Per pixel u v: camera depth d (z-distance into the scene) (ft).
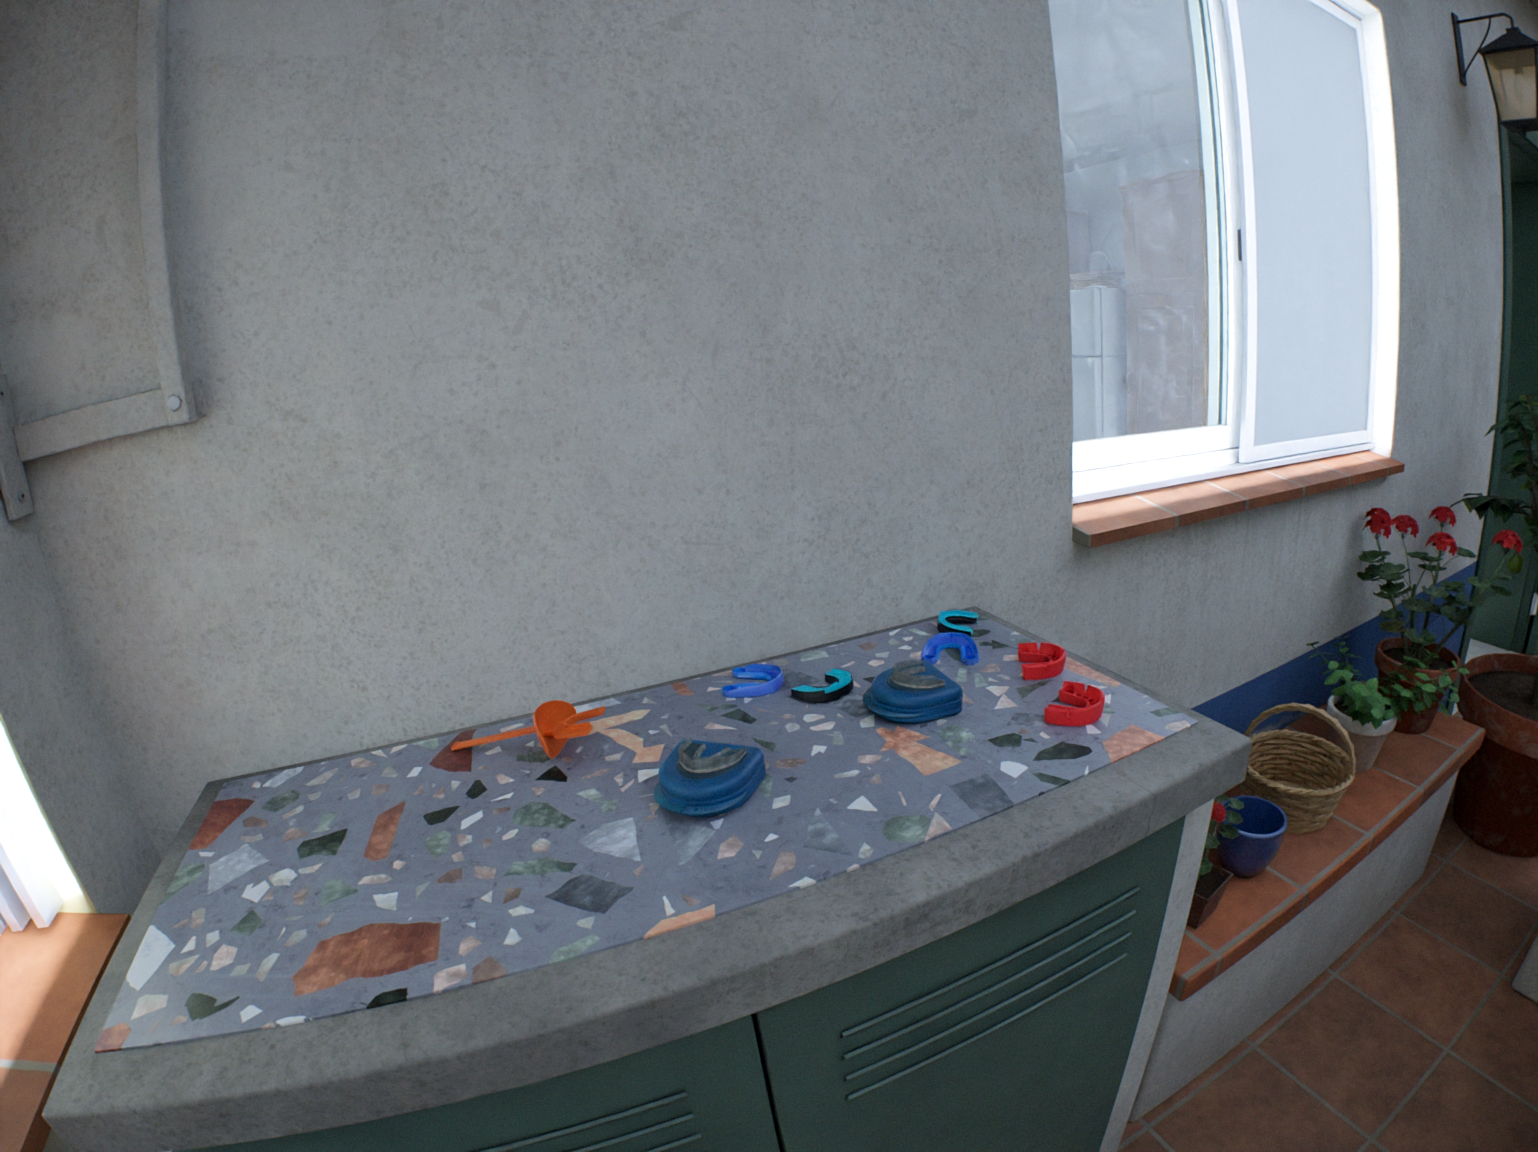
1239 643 4.279
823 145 2.447
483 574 2.357
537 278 2.187
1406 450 4.815
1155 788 1.803
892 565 3.020
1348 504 4.537
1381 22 3.703
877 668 2.670
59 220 1.468
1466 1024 3.388
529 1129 1.355
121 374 1.692
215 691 2.041
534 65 1.983
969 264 2.816
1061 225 2.951
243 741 2.116
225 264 1.760
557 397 2.316
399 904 1.530
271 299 1.853
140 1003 1.120
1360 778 4.067
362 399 2.054
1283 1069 3.547
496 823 1.859
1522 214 6.664
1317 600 4.626
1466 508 5.712
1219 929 3.143
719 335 2.487
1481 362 5.279
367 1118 1.094
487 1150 1.305
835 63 2.374
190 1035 1.071
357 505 2.126
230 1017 1.137
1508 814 4.611
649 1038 1.313
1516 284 7.044
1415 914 4.433
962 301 2.845
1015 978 1.860
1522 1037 3.118
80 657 1.802
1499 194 4.971
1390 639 4.707
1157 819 1.828
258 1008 1.174
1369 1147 2.866
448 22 1.829
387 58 1.788
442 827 1.840
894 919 1.495
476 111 1.956
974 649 2.689
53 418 1.576
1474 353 5.164
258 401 1.913
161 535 1.862
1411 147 4.086
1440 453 5.152
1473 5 4.288
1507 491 7.841
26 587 1.574
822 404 2.713
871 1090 1.784
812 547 2.847
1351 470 4.380
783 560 2.810
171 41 1.467
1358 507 4.617
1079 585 3.507
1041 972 1.946
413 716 2.363
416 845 1.758
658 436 2.492
